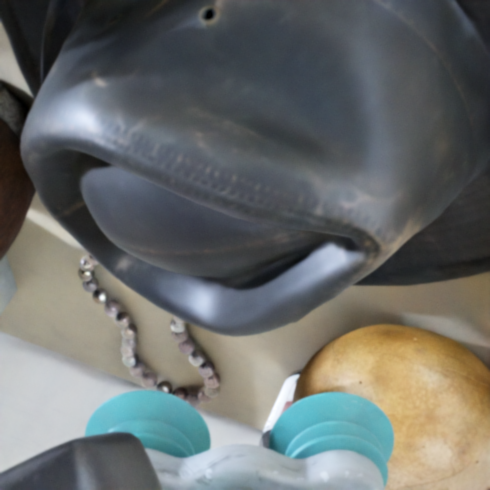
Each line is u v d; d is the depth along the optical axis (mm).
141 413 241
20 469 97
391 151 364
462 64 393
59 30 528
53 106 394
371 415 244
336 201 354
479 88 403
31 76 555
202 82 378
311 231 381
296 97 372
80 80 388
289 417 245
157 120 367
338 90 367
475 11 390
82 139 378
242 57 377
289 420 245
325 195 354
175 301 472
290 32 373
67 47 424
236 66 377
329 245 382
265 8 376
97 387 841
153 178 367
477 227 514
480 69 402
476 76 401
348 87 367
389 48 372
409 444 536
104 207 421
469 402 539
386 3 376
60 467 95
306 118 370
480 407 542
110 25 404
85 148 379
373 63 369
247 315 428
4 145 571
